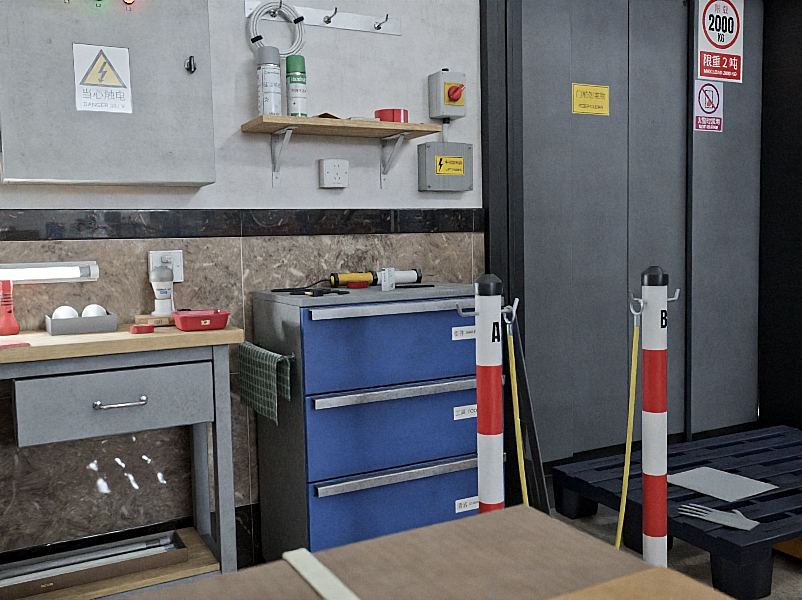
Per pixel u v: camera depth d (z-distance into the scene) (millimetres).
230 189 2222
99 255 2047
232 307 2224
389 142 2455
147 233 2092
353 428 1957
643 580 358
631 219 3359
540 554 389
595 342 3302
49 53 1839
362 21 2384
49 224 1978
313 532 1922
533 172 3046
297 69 2175
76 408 1717
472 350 2116
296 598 348
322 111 2342
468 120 2590
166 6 1958
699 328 3541
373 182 2436
